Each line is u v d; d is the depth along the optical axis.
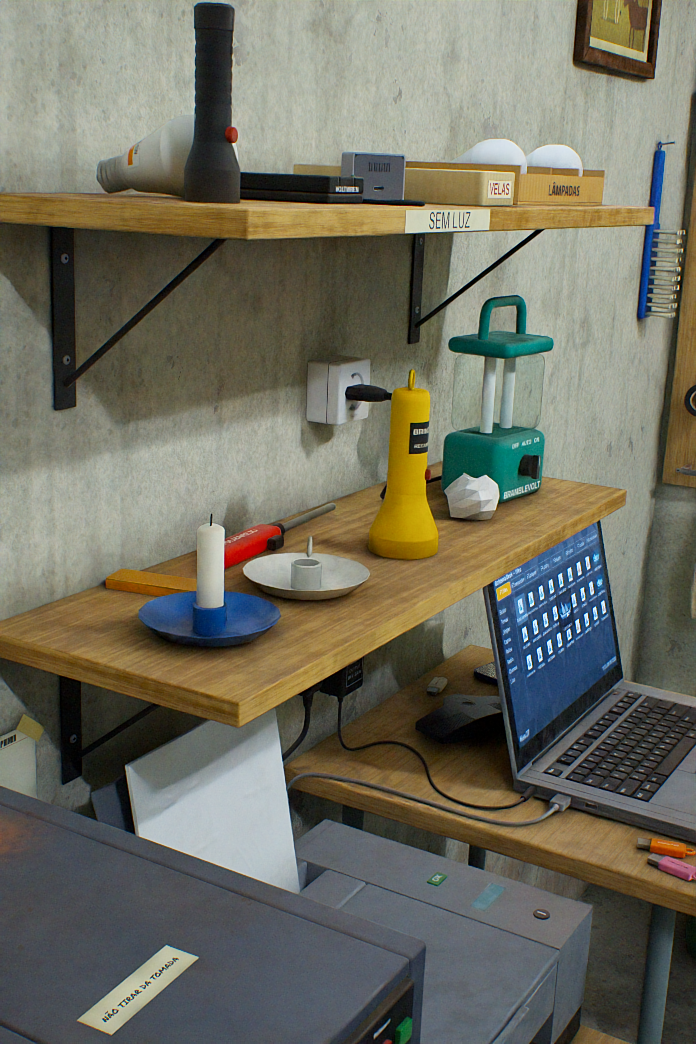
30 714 1.077
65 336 1.033
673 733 1.509
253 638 0.987
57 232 1.006
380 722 1.549
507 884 1.261
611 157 2.018
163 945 0.655
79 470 1.079
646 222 1.450
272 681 0.926
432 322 1.588
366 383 1.391
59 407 1.040
